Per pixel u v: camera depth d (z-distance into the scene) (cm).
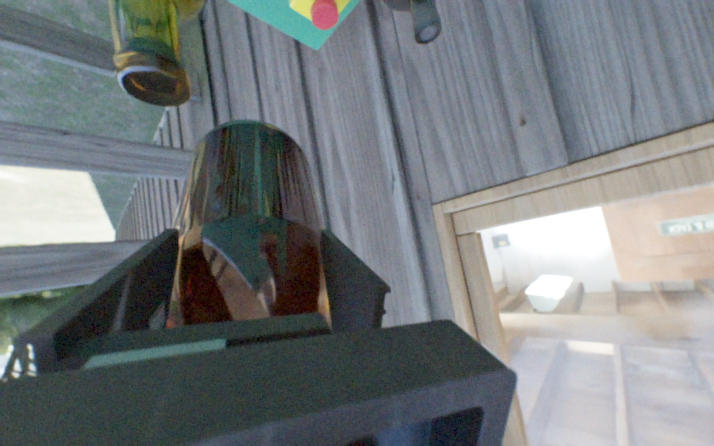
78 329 5.4
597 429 167.2
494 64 43.4
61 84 160.7
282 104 87.5
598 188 37.5
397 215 56.0
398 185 55.4
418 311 53.6
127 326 7.4
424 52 51.9
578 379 220.3
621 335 226.4
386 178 57.5
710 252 248.2
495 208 46.8
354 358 5.1
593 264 462.8
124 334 5.7
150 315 9.0
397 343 5.6
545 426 175.7
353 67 65.0
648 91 32.5
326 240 13.3
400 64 55.7
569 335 249.6
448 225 51.1
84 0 119.4
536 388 185.9
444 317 51.7
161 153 104.7
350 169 67.4
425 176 53.1
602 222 452.5
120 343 5.4
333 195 72.3
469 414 5.6
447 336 6.0
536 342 302.0
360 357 5.1
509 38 40.3
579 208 39.1
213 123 124.8
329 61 70.8
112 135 215.4
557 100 38.2
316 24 39.1
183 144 168.7
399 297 59.0
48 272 79.1
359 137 64.8
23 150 80.6
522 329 275.7
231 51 112.5
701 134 29.7
